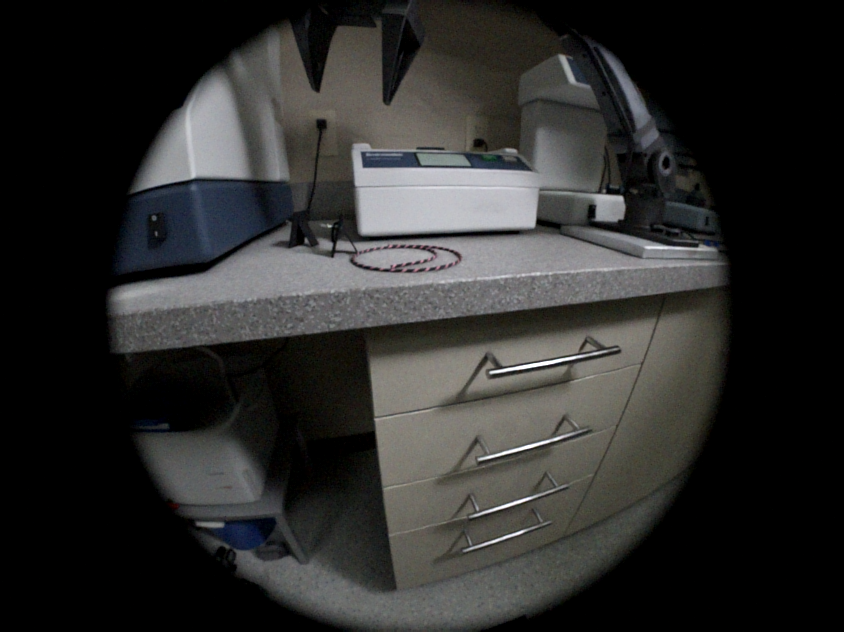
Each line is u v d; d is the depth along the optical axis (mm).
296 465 1071
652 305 396
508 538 496
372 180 398
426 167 417
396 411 354
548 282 283
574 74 485
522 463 469
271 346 883
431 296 258
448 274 273
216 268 311
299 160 702
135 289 251
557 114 619
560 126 632
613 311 378
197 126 236
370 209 413
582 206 517
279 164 572
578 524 668
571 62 490
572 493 572
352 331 929
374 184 401
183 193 242
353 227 604
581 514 642
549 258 333
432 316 267
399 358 324
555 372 396
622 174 415
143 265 256
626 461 585
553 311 351
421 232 447
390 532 465
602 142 668
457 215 447
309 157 705
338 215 764
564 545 779
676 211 714
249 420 640
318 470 1055
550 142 644
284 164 618
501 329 342
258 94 426
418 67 675
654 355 447
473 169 431
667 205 740
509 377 377
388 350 316
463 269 289
